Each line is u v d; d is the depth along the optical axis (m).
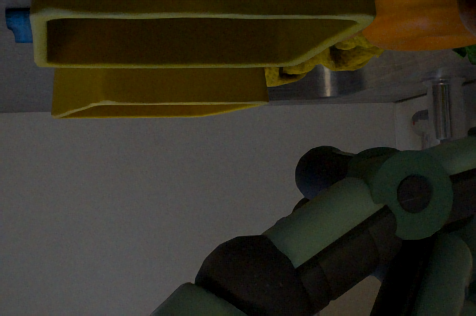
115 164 1.383
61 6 0.223
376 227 0.146
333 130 1.465
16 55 0.840
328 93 1.352
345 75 1.336
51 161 1.362
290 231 0.145
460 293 0.158
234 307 0.137
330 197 0.149
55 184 1.361
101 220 1.374
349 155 0.193
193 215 1.406
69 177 1.367
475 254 0.171
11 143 1.350
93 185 1.374
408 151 0.150
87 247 1.367
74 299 1.359
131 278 1.379
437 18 0.574
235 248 0.143
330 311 1.447
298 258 0.143
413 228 0.149
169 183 1.400
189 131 1.412
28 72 0.951
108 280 1.371
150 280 1.386
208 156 1.416
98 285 1.368
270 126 1.441
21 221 1.347
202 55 0.313
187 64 0.312
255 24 0.317
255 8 0.233
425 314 0.149
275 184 1.438
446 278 0.157
